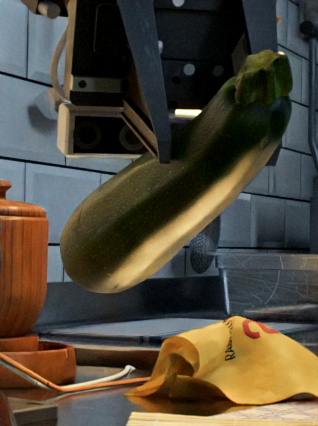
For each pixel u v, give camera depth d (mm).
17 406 823
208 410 891
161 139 485
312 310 1605
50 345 1131
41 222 1065
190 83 556
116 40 543
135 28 510
